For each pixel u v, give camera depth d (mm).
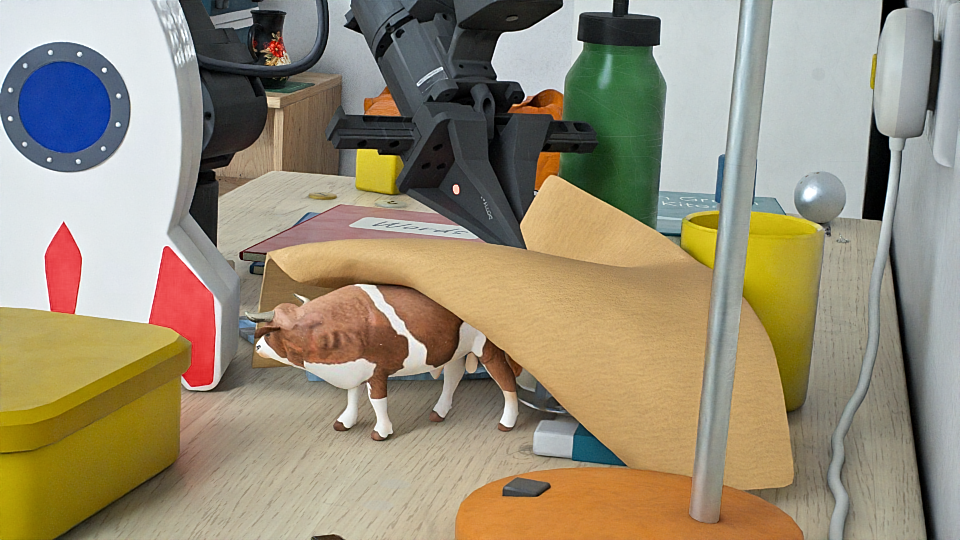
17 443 733
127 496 829
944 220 984
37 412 740
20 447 734
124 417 812
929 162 1160
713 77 1742
